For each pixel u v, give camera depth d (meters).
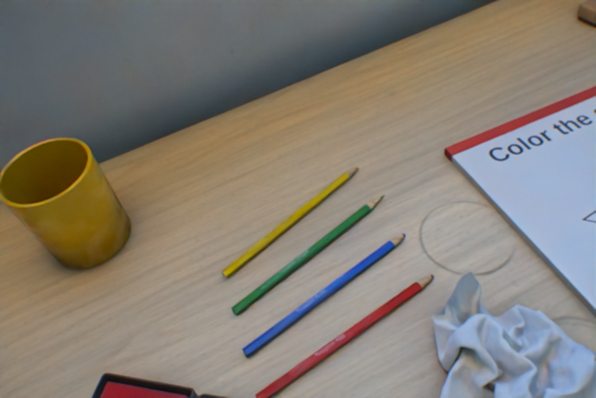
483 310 0.358
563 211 0.414
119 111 0.551
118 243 0.456
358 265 0.410
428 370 0.355
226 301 0.413
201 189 0.498
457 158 0.467
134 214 0.489
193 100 0.582
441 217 0.437
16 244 0.485
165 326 0.406
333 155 0.503
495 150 0.467
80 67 0.502
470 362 0.339
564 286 0.381
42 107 0.511
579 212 0.412
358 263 0.412
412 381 0.352
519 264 0.398
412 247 0.422
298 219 0.454
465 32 0.604
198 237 0.460
